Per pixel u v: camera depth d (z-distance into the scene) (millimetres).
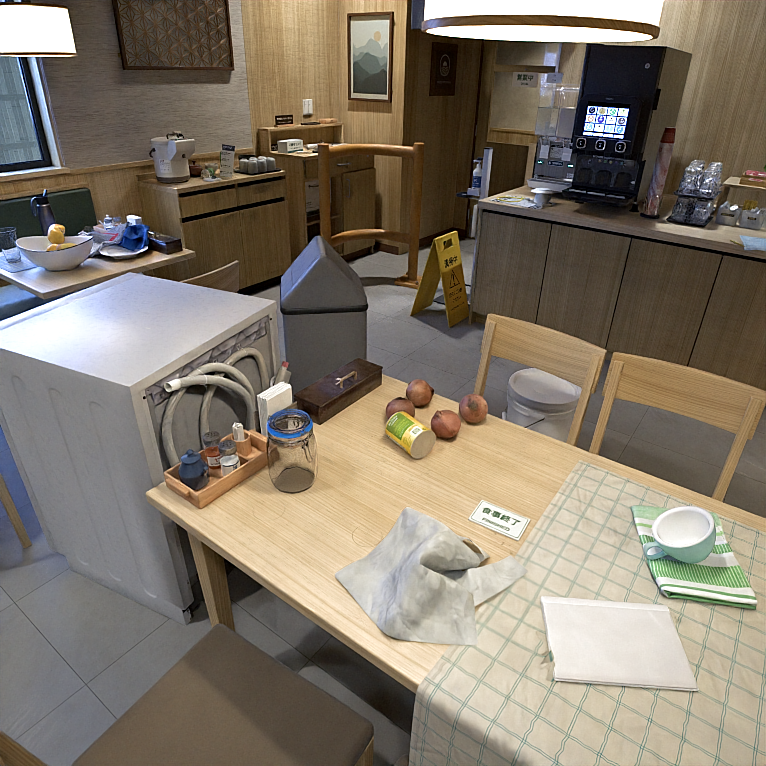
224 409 1625
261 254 4121
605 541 1083
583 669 835
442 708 795
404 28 4266
